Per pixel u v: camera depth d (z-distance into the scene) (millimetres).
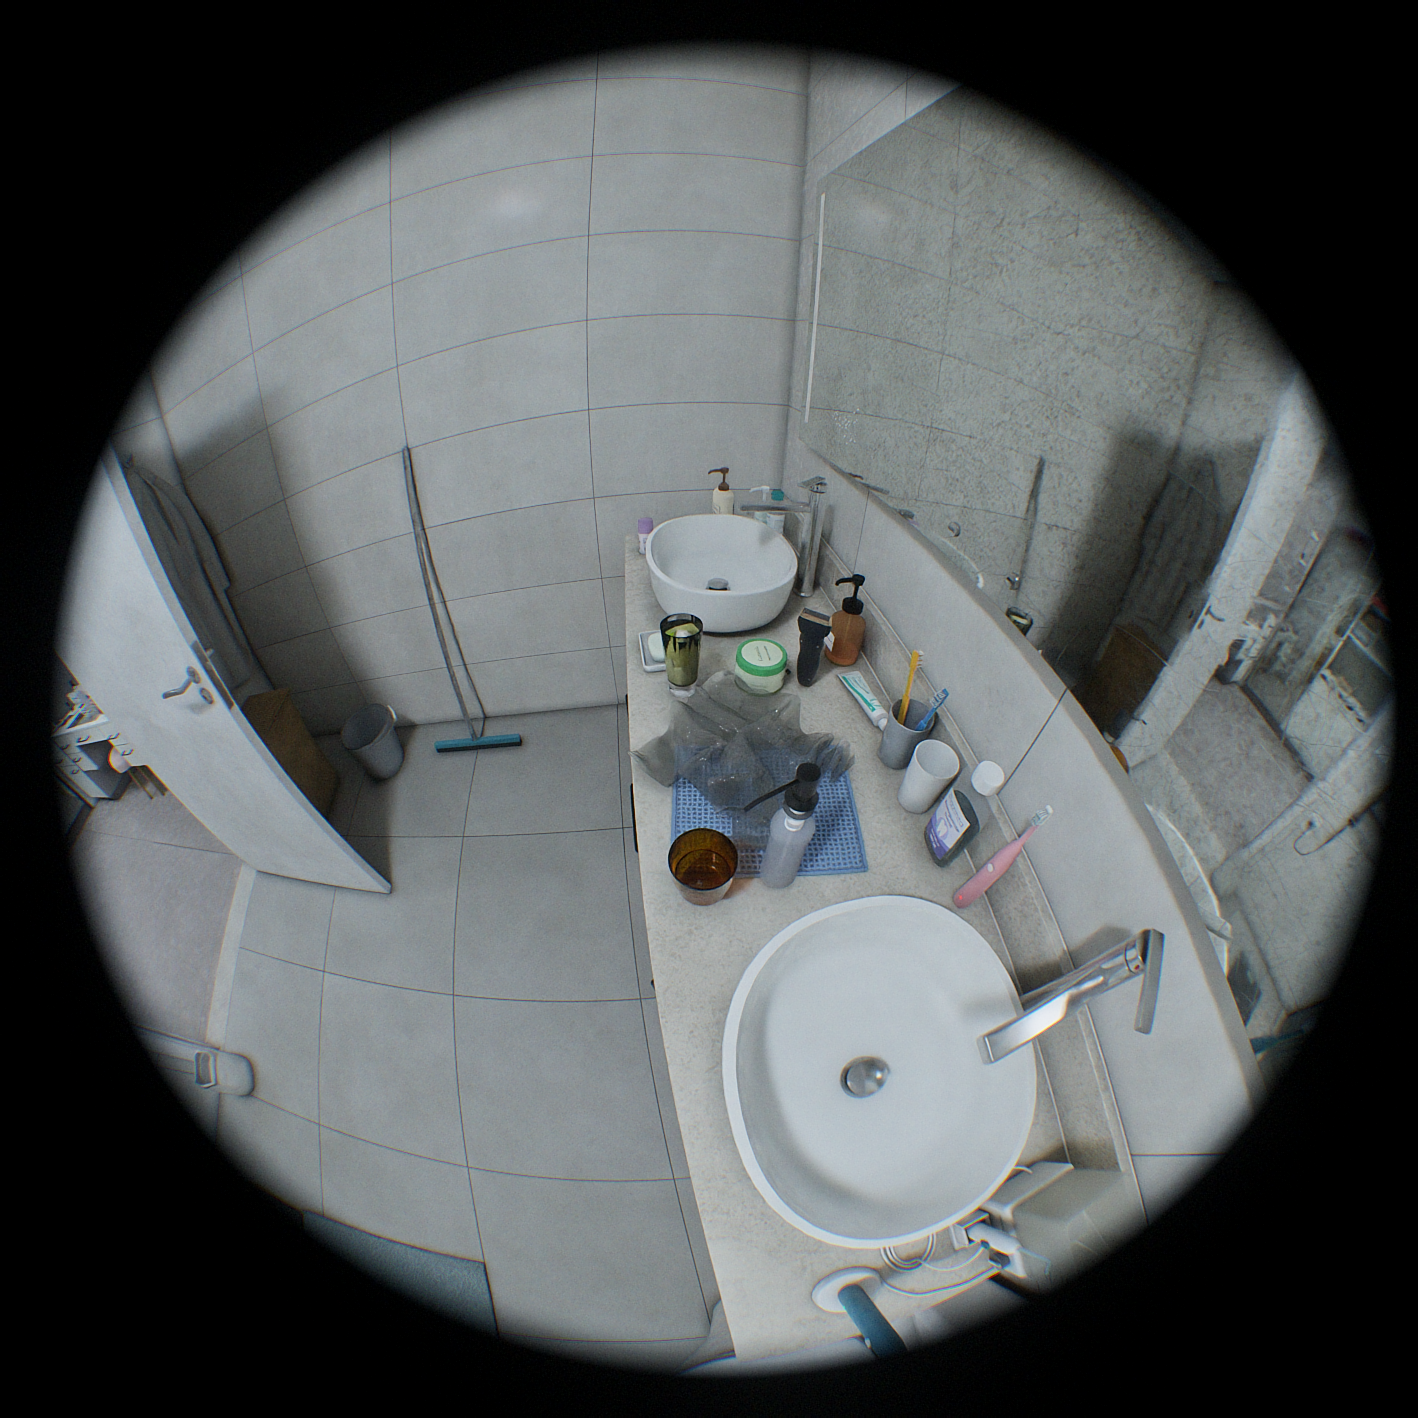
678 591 877
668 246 760
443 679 1679
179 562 672
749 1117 329
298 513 995
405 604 1403
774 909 572
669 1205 641
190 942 748
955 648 663
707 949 529
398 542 1231
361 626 1402
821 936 467
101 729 657
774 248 794
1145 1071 211
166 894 825
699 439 1247
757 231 746
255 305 399
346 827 1388
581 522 1372
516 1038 979
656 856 622
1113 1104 229
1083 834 406
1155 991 189
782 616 1041
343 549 1166
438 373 881
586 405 1098
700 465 1310
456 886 1310
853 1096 369
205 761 658
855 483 902
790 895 586
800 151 517
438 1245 379
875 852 633
